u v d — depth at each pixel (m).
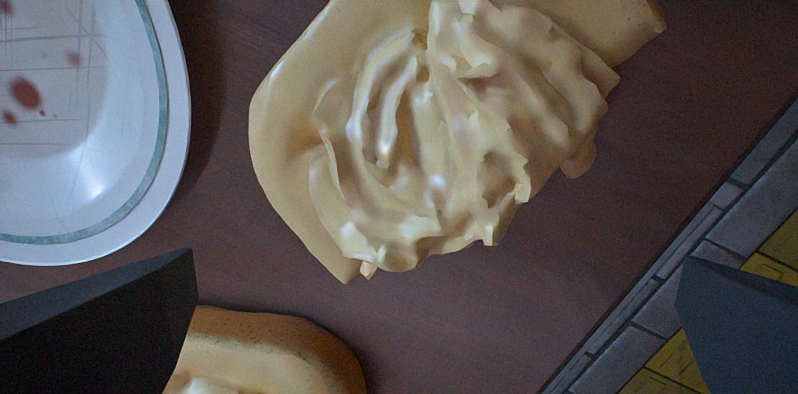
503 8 0.157
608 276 0.245
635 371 1.270
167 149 0.235
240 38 0.227
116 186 0.253
